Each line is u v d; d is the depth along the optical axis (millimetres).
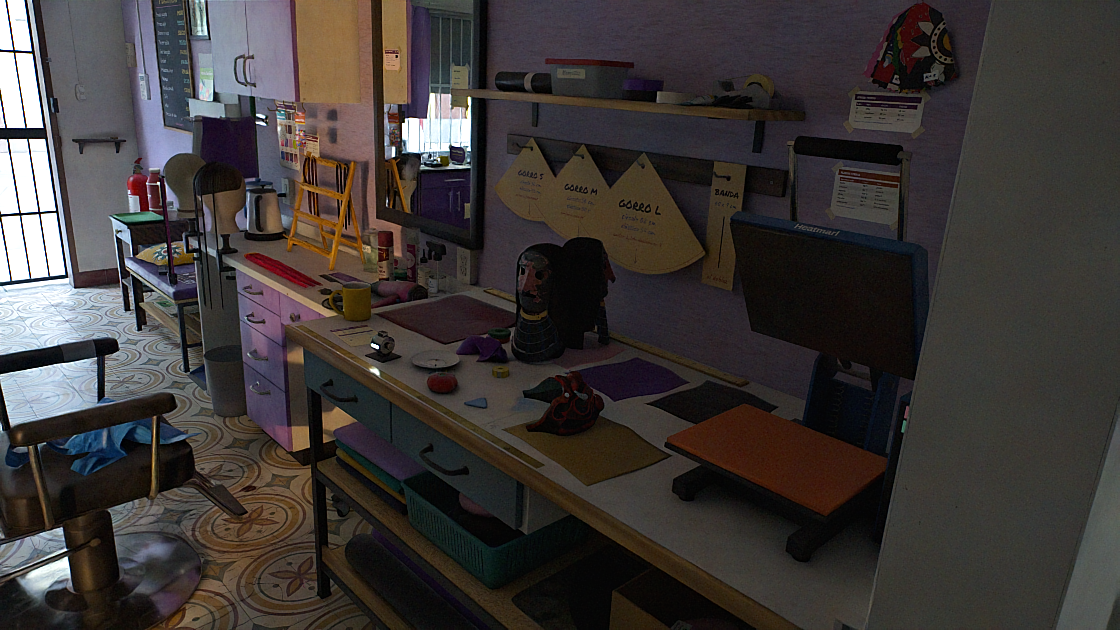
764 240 1226
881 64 1505
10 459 2004
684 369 1899
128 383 3789
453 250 2712
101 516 2221
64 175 5071
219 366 3386
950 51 1406
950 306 630
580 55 2104
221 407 3463
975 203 602
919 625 697
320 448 2184
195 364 4068
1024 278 586
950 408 644
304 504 2821
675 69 1879
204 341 3638
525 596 1663
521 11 2247
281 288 2744
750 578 1101
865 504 1247
